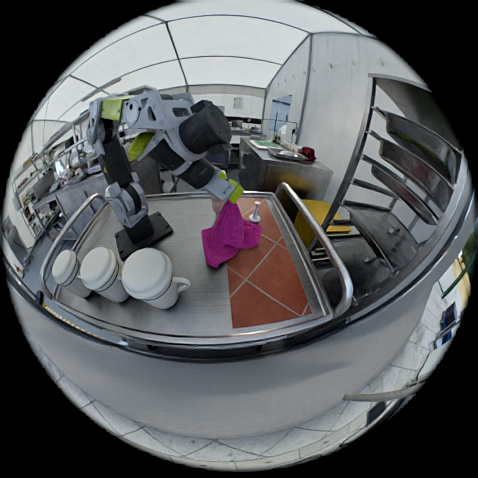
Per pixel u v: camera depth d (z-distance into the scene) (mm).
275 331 224
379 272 479
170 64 1192
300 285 312
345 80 567
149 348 651
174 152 168
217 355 776
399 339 99
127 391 80
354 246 598
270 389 169
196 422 56
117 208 270
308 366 281
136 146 152
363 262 524
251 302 278
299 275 335
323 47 451
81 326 587
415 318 105
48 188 687
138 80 1324
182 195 550
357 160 357
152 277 177
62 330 167
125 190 262
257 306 272
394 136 205
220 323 244
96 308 200
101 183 785
